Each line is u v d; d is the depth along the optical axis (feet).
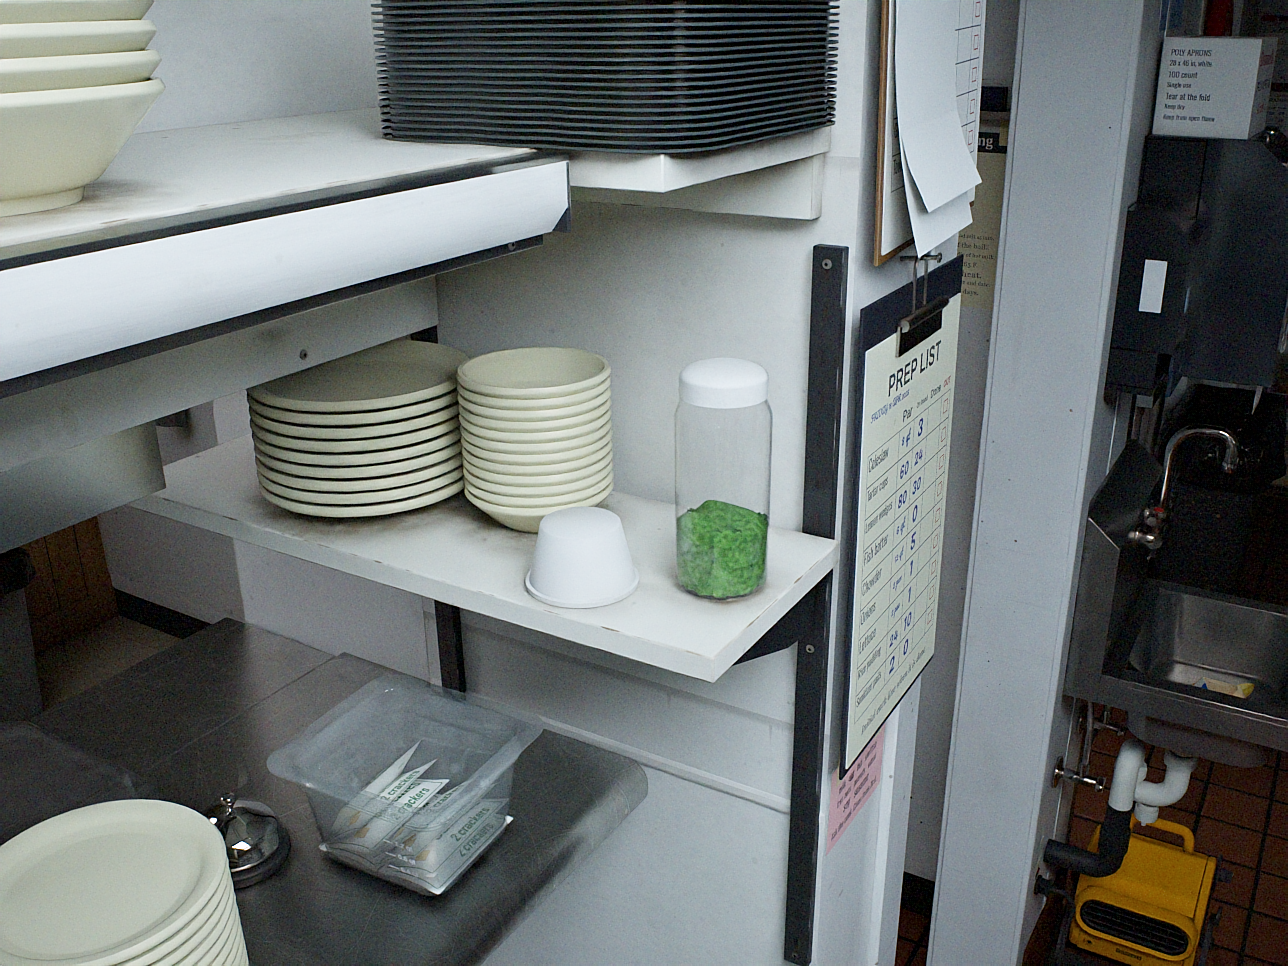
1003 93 6.229
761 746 3.332
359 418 2.884
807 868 3.343
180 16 2.709
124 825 2.594
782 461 2.993
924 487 3.307
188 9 2.723
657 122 2.030
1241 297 5.731
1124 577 6.390
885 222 2.664
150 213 1.497
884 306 2.788
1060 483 5.835
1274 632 6.930
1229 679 7.059
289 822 3.291
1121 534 6.156
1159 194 5.775
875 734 3.335
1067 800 7.815
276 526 3.054
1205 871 7.533
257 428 3.020
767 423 2.980
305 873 3.092
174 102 2.740
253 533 3.076
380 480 2.957
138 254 1.403
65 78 1.400
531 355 3.094
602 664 3.550
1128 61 5.062
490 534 2.992
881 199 2.631
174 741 3.665
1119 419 6.665
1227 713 6.006
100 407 2.523
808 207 2.660
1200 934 7.542
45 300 1.311
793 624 2.933
